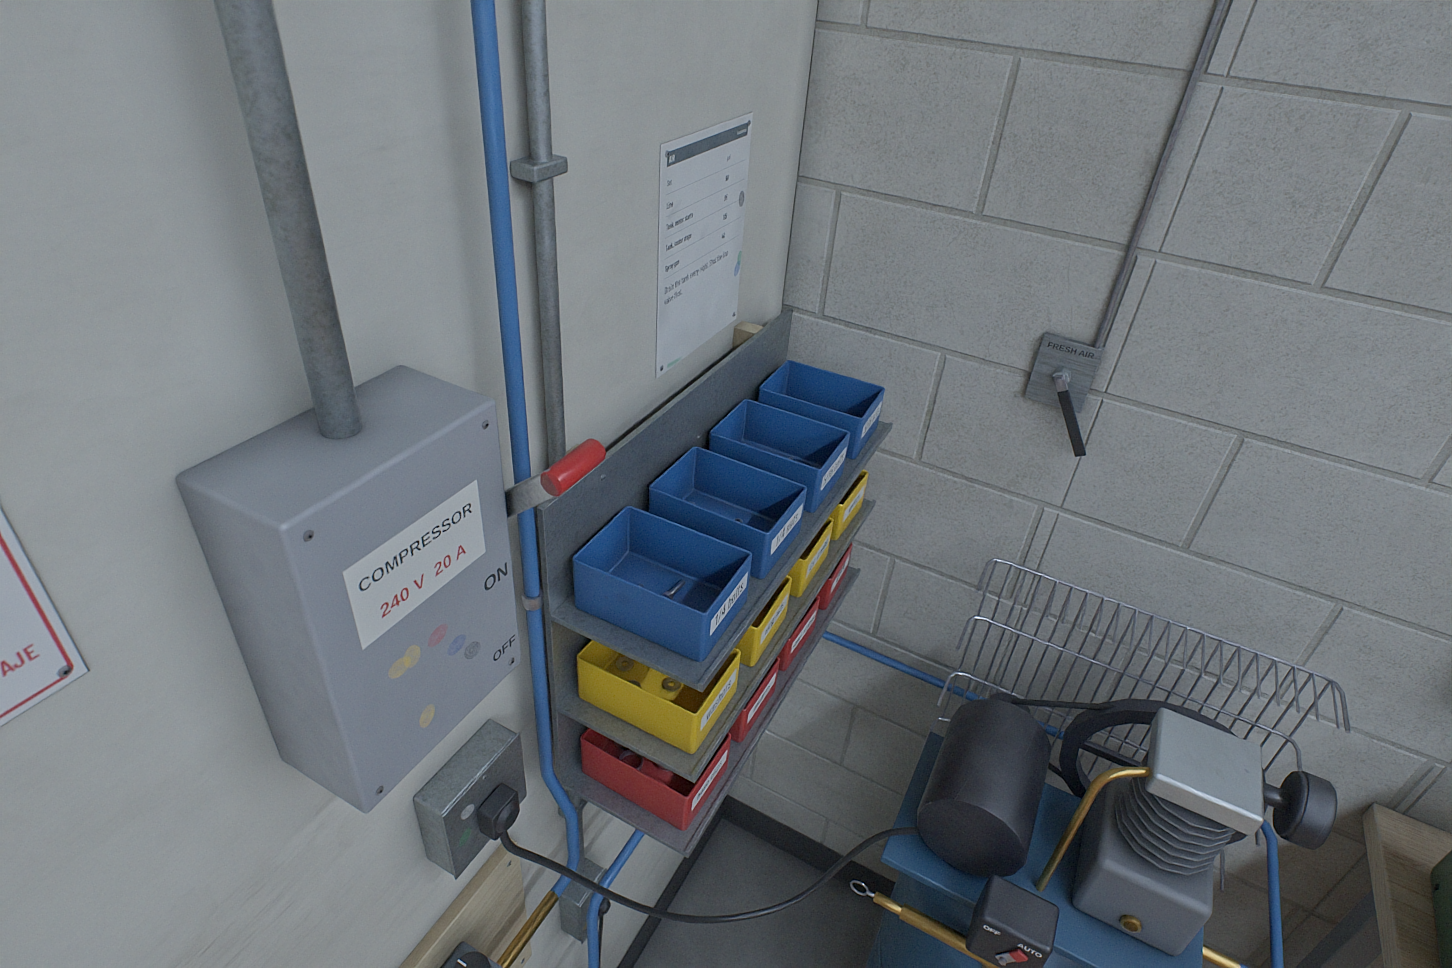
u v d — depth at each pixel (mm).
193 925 619
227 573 519
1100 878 1055
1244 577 1163
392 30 525
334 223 532
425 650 610
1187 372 1070
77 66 383
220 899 636
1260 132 915
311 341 491
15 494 418
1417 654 1100
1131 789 1057
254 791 631
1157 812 997
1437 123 842
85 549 458
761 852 2035
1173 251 1011
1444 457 980
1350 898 1331
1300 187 921
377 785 611
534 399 793
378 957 866
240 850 638
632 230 851
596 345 861
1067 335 1121
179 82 424
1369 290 936
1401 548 1048
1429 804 1192
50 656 457
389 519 531
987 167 1070
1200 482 1129
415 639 595
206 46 430
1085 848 1138
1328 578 1109
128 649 500
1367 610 1106
